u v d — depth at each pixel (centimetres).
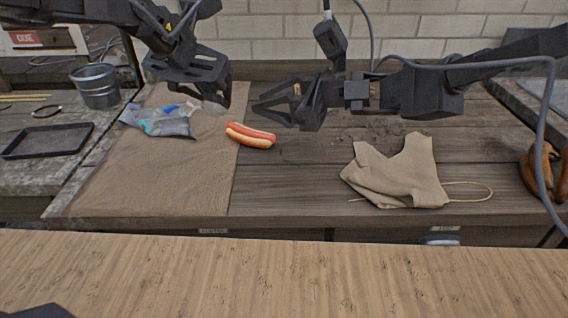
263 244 49.8
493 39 101.7
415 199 56.0
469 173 66.9
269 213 58.3
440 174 66.7
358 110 43.2
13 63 118.1
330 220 58.7
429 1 94.2
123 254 48.4
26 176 71.7
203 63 42.6
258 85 102.4
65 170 73.3
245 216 58.0
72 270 46.2
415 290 43.4
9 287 43.9
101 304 42.0
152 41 38.7
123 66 113.6
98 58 121.0
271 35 100.4
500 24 98.5
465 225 60.0
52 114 93.3
